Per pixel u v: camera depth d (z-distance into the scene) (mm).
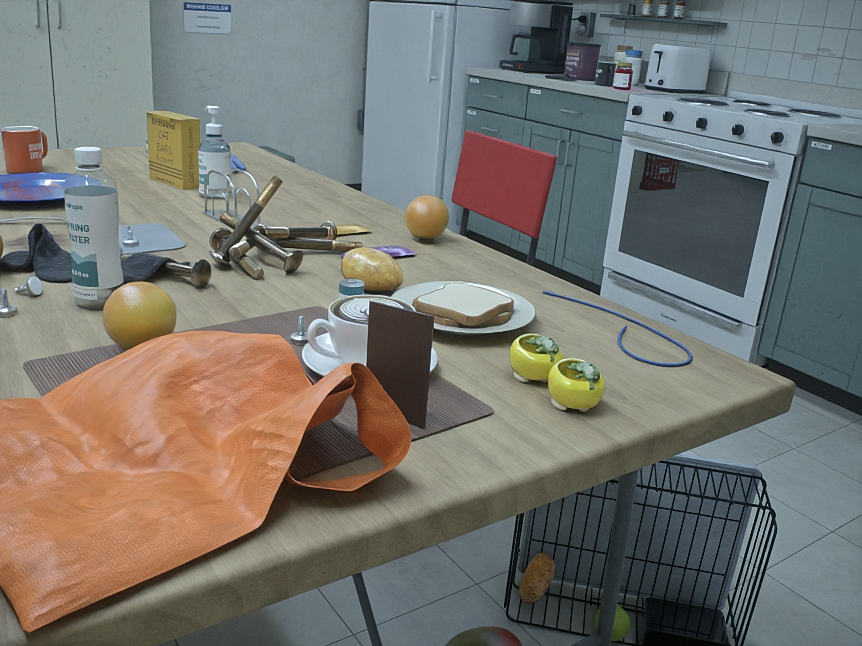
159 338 812
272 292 1133
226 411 750
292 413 663
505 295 1137
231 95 4362
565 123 3424
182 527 588
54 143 3551
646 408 872
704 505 1572
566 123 3419
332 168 4876
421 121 4097
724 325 2876
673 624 1530
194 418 734
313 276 1212
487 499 703
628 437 808
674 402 891
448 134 4031
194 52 4167
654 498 1591
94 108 3598
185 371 760
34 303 1027
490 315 1040
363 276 1133
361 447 746
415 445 762
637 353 1019
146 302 860
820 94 3081
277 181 1220
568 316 1129
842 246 2484
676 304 3003
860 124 2654
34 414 738
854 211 2431
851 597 1731
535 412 844
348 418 797
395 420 691
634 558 1621
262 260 1269
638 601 1680
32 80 3411
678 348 1045
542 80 3475
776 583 1763
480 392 880
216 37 4205
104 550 550
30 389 807
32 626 491
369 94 4484
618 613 1533
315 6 4457
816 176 2521
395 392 791
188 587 555
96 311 1018
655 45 3312
